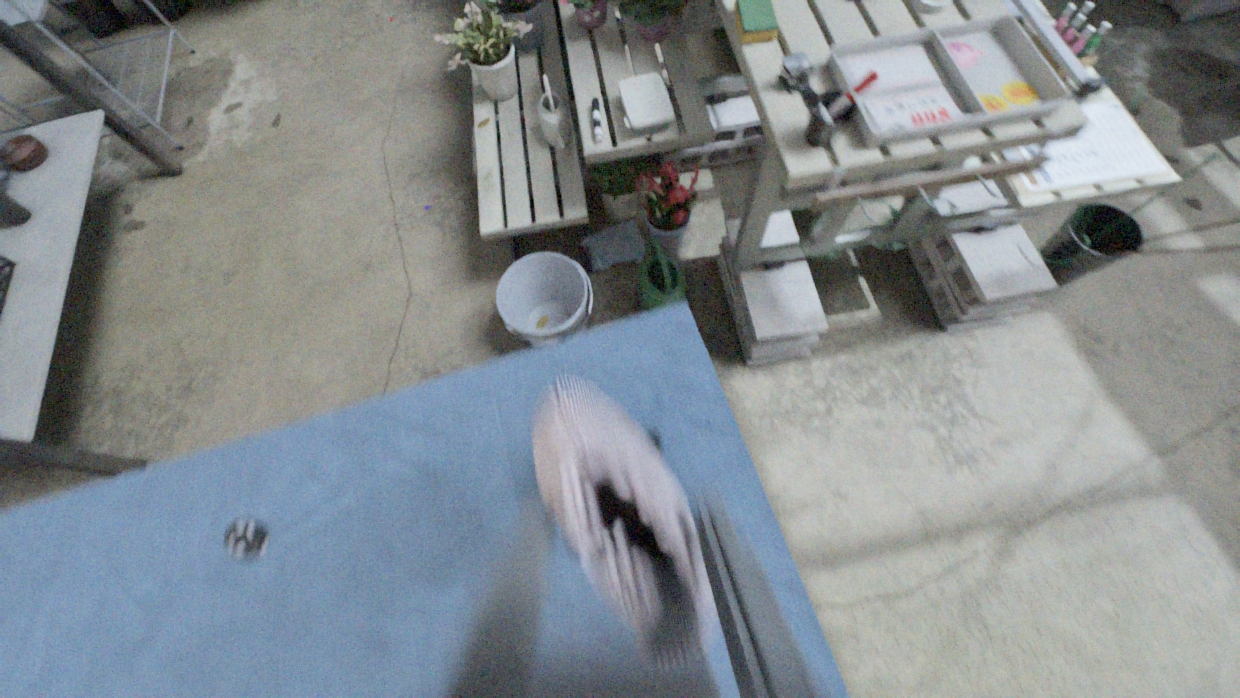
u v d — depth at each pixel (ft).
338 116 6.733
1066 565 4.003
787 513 4.324
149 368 5.417
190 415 5.155
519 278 4.799
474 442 2.039
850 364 4.801
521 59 5.412
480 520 1.916
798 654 0.380
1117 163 3.409
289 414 5.071
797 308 4.365
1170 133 5.545
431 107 6.657
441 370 5.127
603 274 5.421
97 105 5.552
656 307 4.714
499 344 5.191
